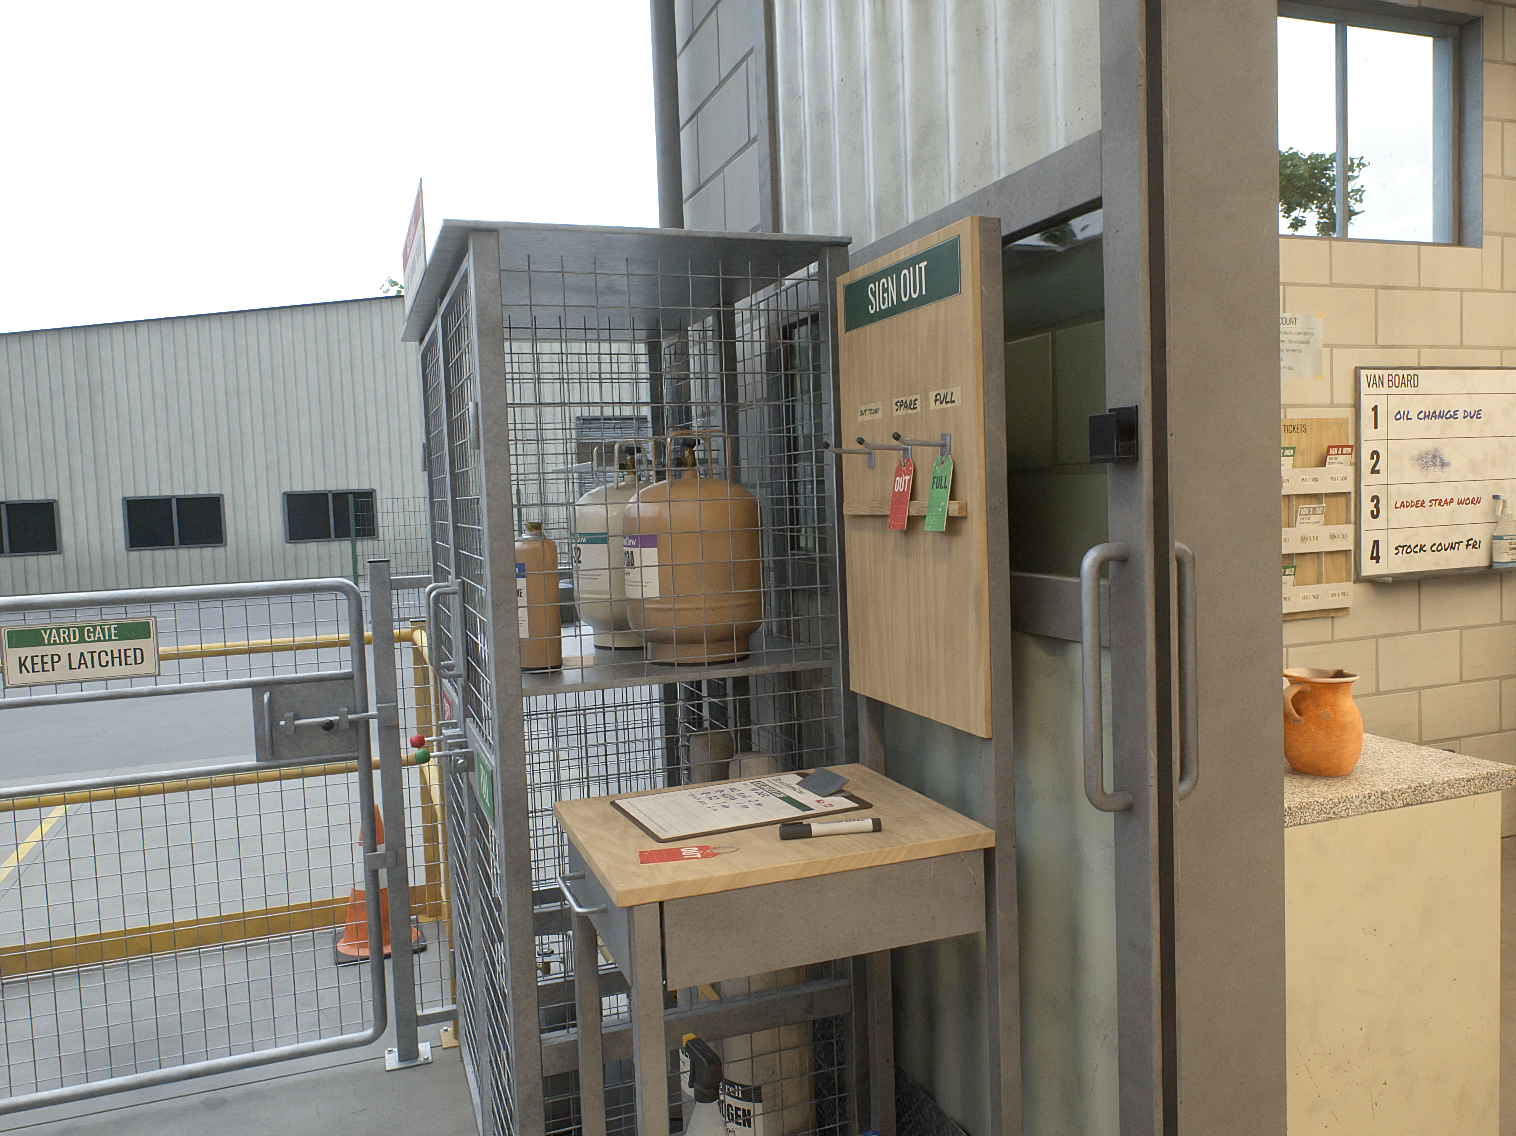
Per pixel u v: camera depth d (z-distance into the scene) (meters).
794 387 2.402
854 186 2.017
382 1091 2.726
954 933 1.469
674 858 1.411
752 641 2.205
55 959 3.504
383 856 2.811
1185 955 1.481
